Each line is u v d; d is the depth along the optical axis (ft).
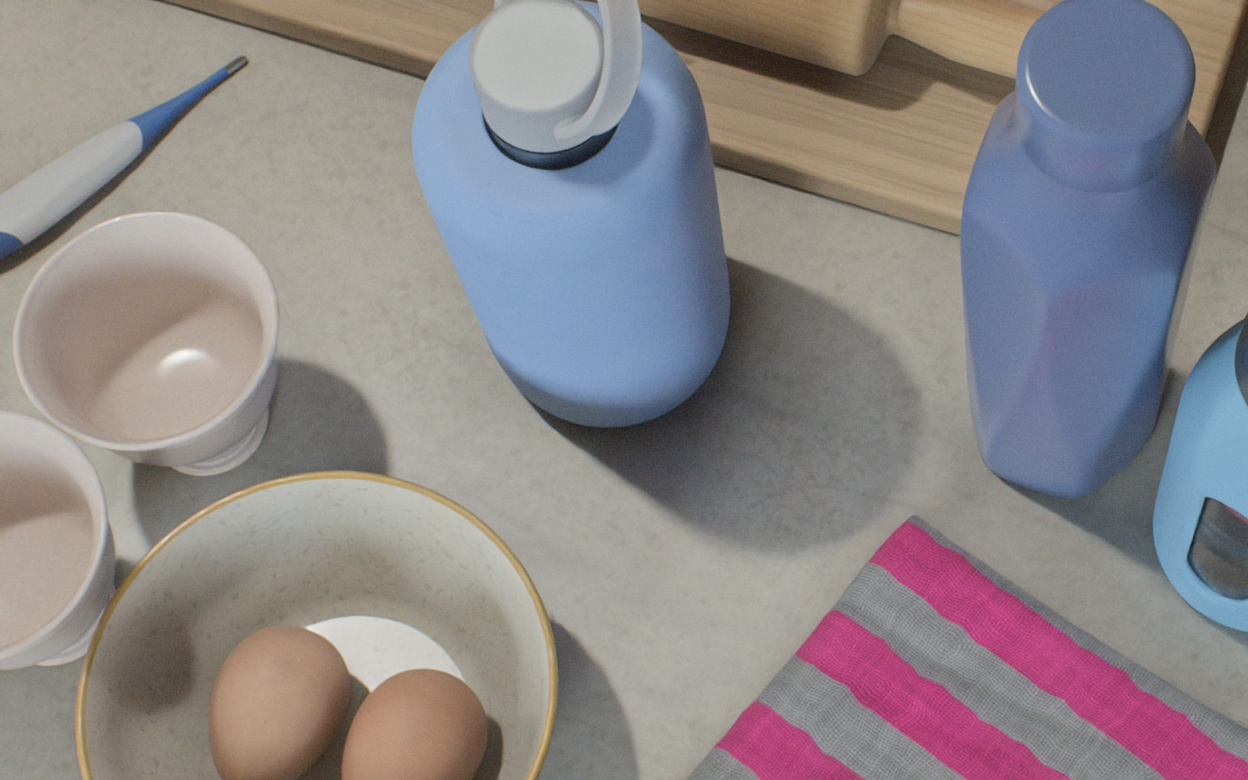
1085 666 2.891
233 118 3.182
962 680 2.896
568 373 2.838
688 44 3.162
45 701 2.904
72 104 3.187
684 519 2.994
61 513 2.868
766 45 3.073
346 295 3.095
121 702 2.765
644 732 2.899
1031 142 2.299
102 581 2.748
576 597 2.957
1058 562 2.980
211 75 3.190
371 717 2.741
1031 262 2.418
